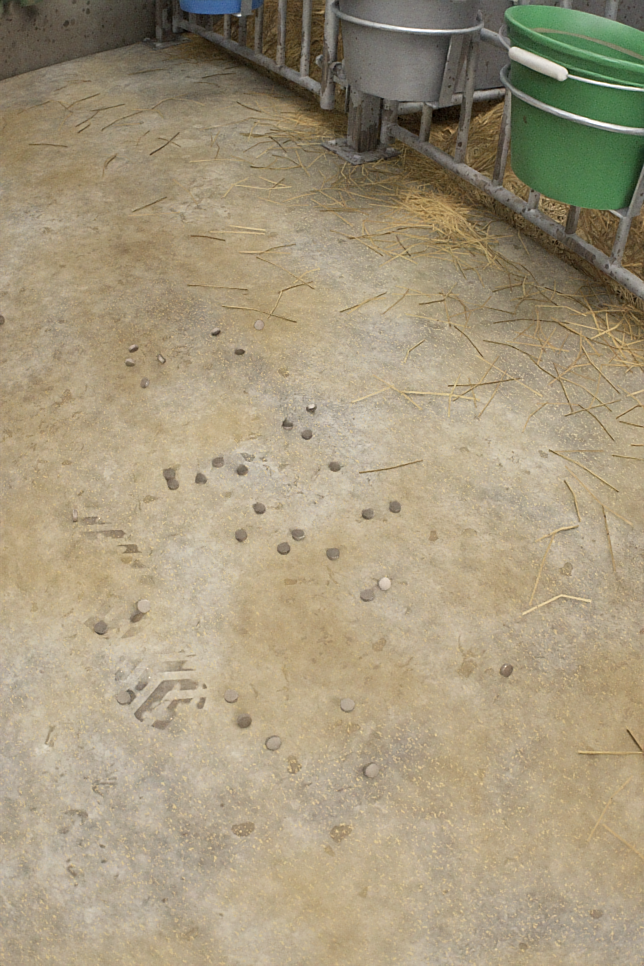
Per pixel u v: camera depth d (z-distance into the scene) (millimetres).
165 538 1047
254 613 979
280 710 897
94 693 896
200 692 906
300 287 1417
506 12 969
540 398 1255
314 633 965
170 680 913
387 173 1724
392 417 1210
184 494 1096
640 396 1274
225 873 769
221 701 900
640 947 708
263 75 2118
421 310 1389
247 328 1334
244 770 847
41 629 947
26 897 728
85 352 1282
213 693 906
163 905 740
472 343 1328
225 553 1036
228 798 824
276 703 902
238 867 774
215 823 805
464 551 1054
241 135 1831
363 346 1316
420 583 1018
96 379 1240
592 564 1047
